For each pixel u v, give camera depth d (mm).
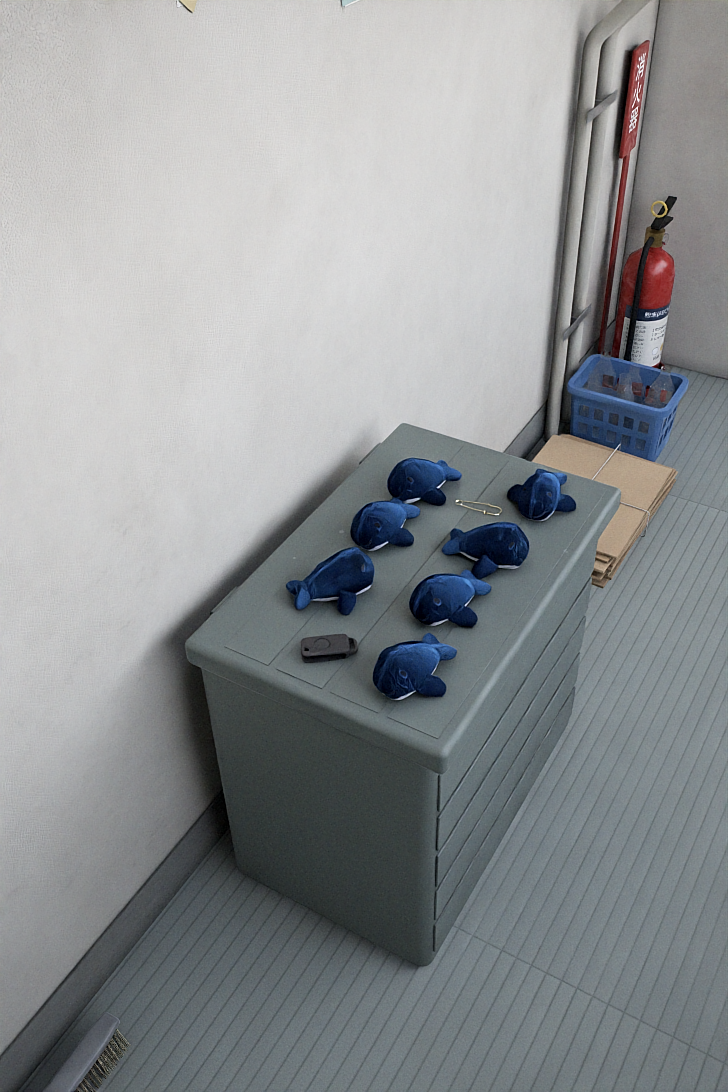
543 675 1719
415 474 1650
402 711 1357
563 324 2584
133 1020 1653
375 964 1715
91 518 1311
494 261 2172
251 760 1578
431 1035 1626
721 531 2519
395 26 1561
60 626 1325
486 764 1576
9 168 1034
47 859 1460
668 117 2692
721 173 2705
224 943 1748
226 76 1269
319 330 1648
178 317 1335
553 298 2566
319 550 1600
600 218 2687
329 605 1510
